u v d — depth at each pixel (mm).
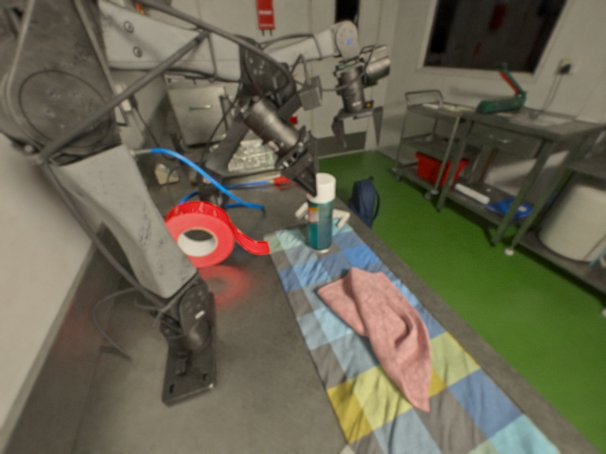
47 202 419
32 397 282
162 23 238
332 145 3468
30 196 386
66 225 451
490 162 2198
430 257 1834
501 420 330
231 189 896
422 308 473
